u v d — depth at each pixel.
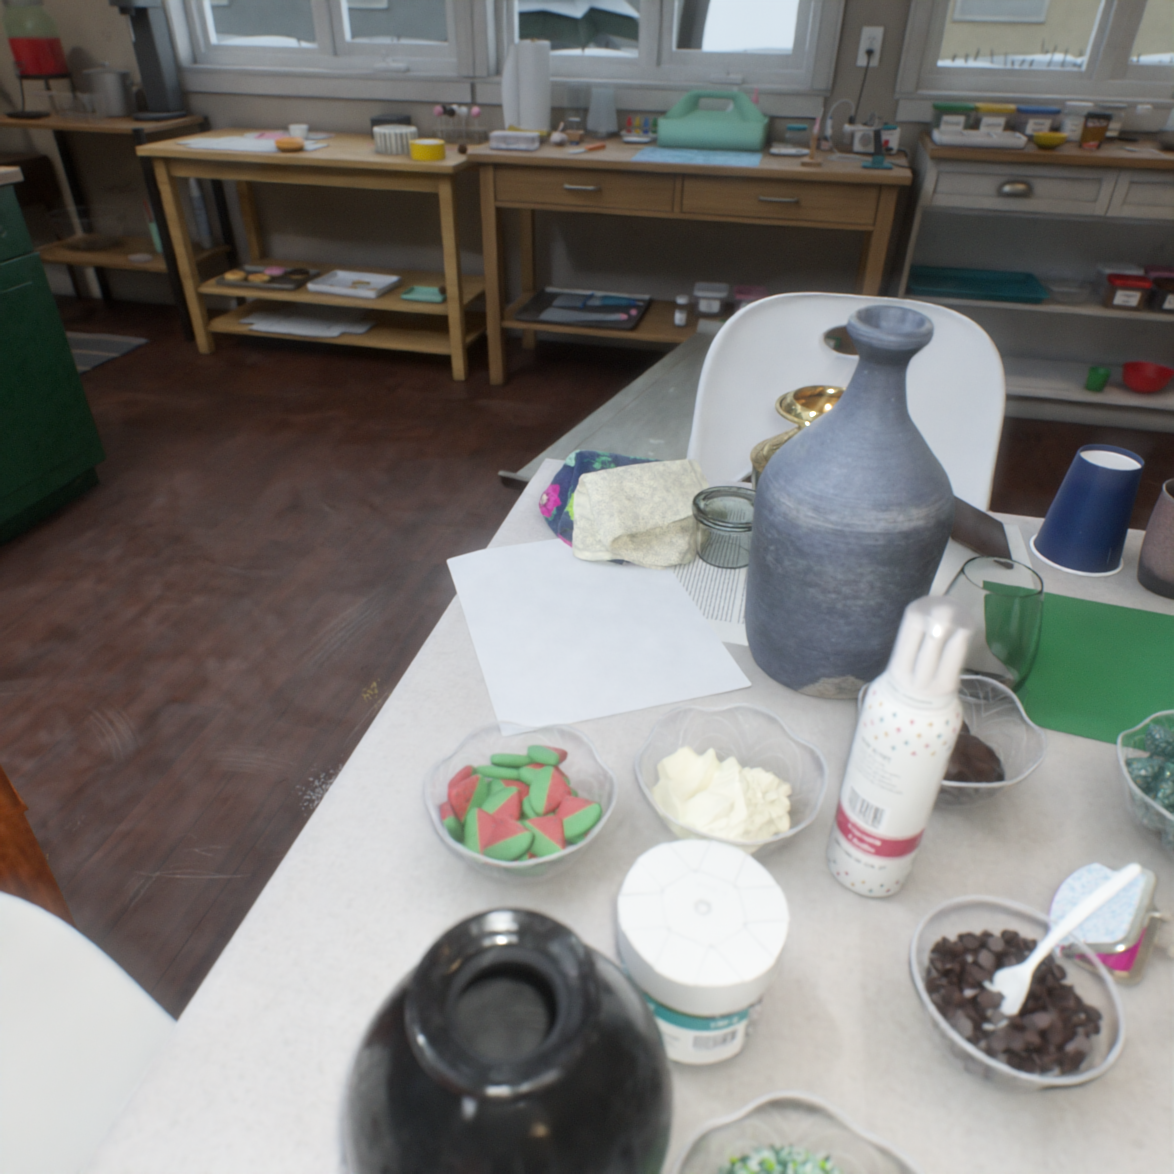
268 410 3.061
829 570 0.645
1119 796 0.639
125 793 1.594
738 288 3.237
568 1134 0.332
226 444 2.826
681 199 2.780
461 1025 0.453
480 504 2.517
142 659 1.913
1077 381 3.081
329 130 3.474
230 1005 0.498
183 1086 0.460
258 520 2.423
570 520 0.912
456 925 0.368
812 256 3.305
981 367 1.313
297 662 1.912
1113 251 3.038
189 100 3.540
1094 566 0.881
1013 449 2.881
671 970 0.422
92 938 1.349
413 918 0.546
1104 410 3.023
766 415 1.410
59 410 2.343
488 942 0.368
